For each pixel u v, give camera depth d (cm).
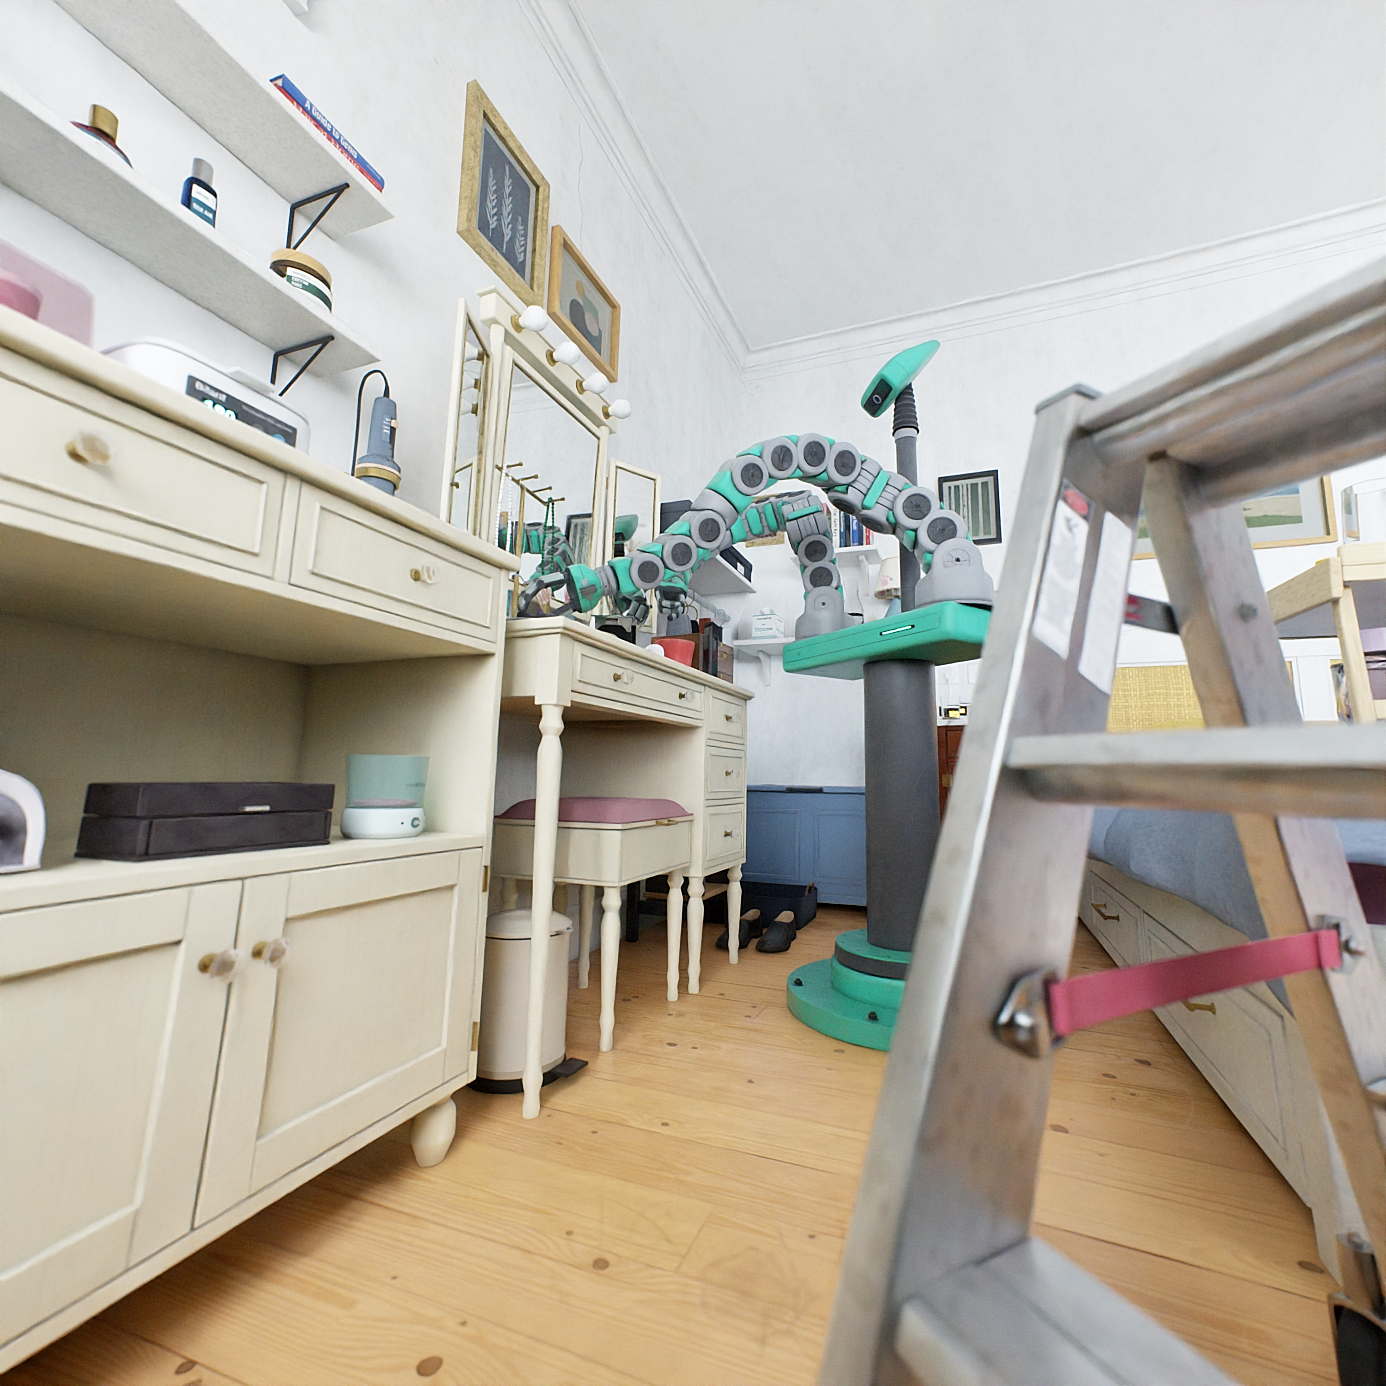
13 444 50.7
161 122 100.3
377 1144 92.3
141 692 91.1
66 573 62.3
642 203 250.3
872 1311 28.5
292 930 69.3
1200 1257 74.1
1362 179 248.5
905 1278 28.8
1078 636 40.7
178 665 95.3
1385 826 71.9
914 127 227.6
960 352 314.3
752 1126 98.0
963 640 133.7
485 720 98.7
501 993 109.3
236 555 64.9
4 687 78.9
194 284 98.6
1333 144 235.3
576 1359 59.5
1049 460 43.1
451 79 157.5
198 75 97.6
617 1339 61.5
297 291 101.3
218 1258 71.9
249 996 64.5
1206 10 195.7
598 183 220.3
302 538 71.4
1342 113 225.1
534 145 187.3
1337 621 90.9
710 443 308.3
